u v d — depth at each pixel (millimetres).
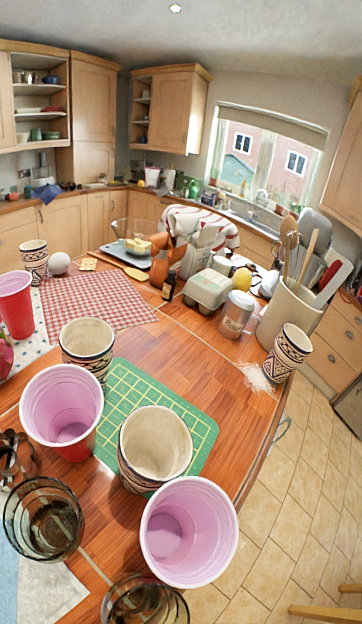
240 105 873
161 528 257
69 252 2081
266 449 321
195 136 1346
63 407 311
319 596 582
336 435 1235
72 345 340
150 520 264
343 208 697
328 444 1199
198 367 423
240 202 1625
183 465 202
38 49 534
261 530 939
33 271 540
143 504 281
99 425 348
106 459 316
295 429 1299
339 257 986
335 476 1038
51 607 197
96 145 1586
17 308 392
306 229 369
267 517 977
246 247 1479
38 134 1230
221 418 357
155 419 250
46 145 1339
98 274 627
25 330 443
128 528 263
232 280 563
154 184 1894
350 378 1146
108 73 943
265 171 1250
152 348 450
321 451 1174
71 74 842
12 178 1600
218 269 563
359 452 1105
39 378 253
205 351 450
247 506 1032
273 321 413
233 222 1425
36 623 182
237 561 861
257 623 617
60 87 935
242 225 1379
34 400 255
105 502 283
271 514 983
